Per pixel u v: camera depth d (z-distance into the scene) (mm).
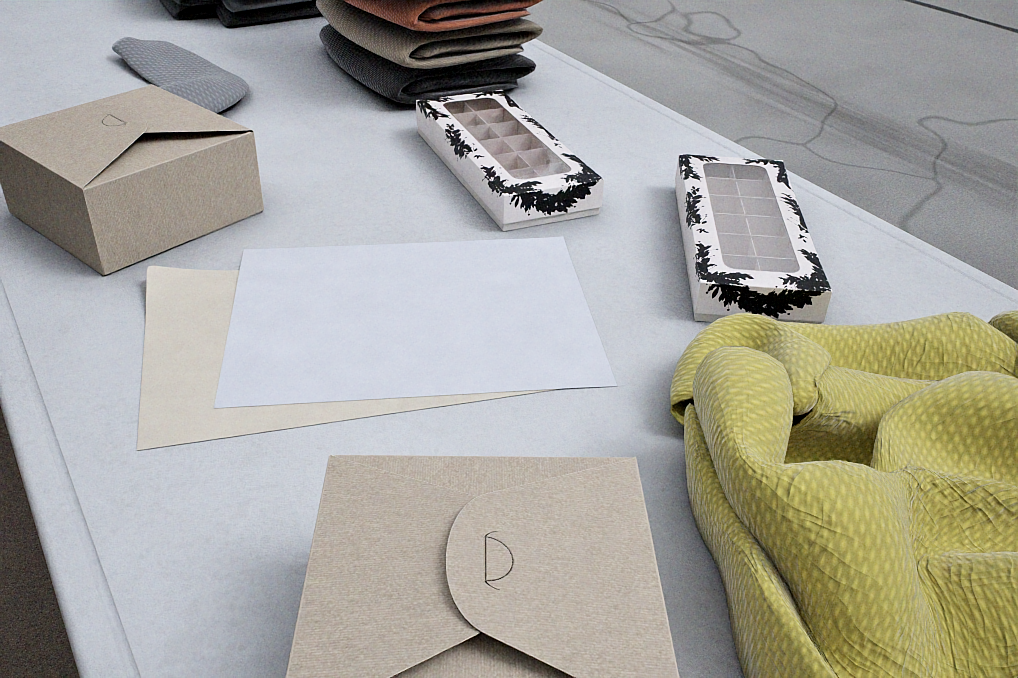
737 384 531
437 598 404
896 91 3316
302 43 1258
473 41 1100
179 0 1306
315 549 434
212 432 616
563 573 420
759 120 3052
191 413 631
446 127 947
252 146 827
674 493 585
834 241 859
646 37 3720
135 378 660
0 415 1744
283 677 469
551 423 636
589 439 624
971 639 467
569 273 795
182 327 712
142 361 677
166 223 791
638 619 406
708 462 543
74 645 482
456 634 388
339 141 1002
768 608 453
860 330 680
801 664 429
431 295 759
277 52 1226
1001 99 3286
